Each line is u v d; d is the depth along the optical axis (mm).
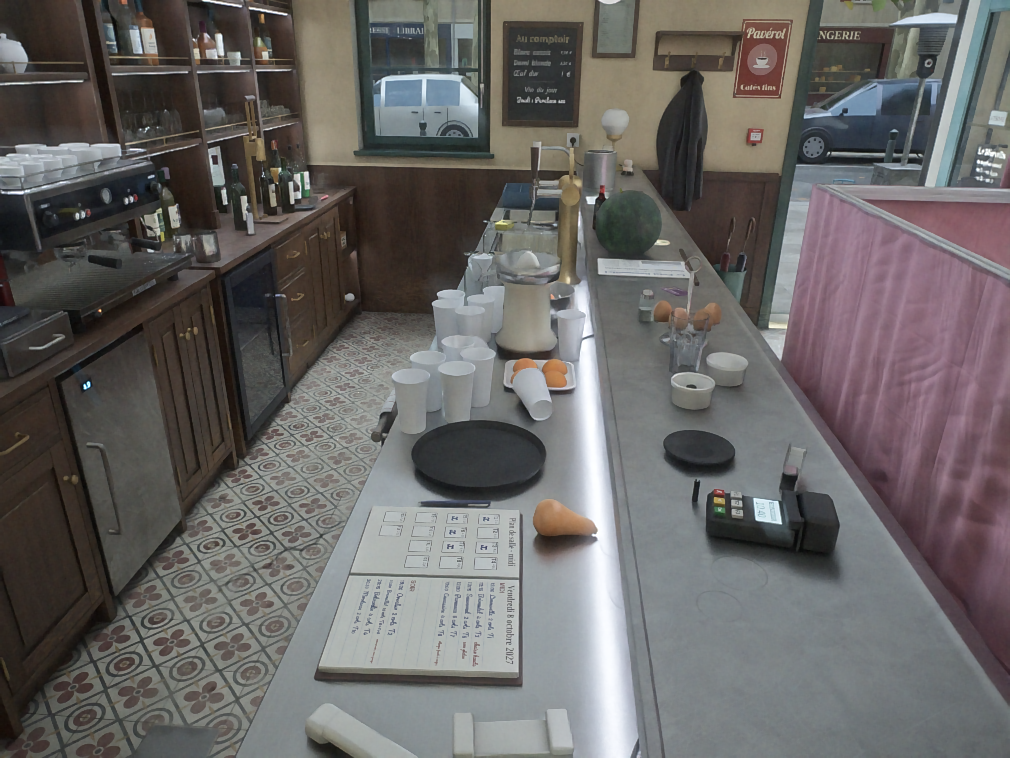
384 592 1179
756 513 1018
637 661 803
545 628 1133
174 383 2725
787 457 1190
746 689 774
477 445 1662
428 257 5181
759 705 755
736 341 1751
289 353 3745
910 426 1279
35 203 2081
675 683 780
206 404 2991
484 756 879
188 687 2145
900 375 1306
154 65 3239
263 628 2372
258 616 2423
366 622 1115
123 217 2514
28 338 1978
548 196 2694
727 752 703
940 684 783
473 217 5041
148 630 2357
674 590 918
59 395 2093
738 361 1540
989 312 1056
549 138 4792
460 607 1149
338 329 4939
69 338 2146
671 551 992
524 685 1028
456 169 4919
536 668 1057
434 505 1443
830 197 1695
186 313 2786
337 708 959
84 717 2043
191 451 2878
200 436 2941
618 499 1101
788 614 881
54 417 2068
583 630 1130
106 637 2326
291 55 4631
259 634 2347
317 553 2736
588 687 1026
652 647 828
